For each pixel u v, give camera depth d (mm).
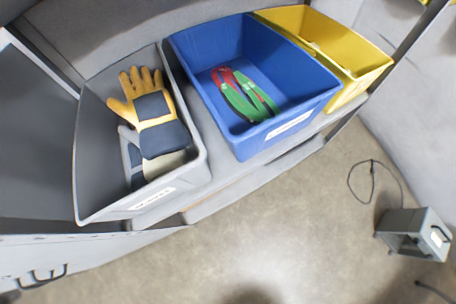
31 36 170
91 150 271
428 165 642
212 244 779
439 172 580
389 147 899
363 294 592
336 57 473
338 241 744
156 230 420
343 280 647
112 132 381
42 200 166
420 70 503
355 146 975
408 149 753
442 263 564
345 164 927
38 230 121
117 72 350
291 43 316
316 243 753
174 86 266
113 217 227
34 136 187
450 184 526
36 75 213
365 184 864
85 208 196
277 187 894
